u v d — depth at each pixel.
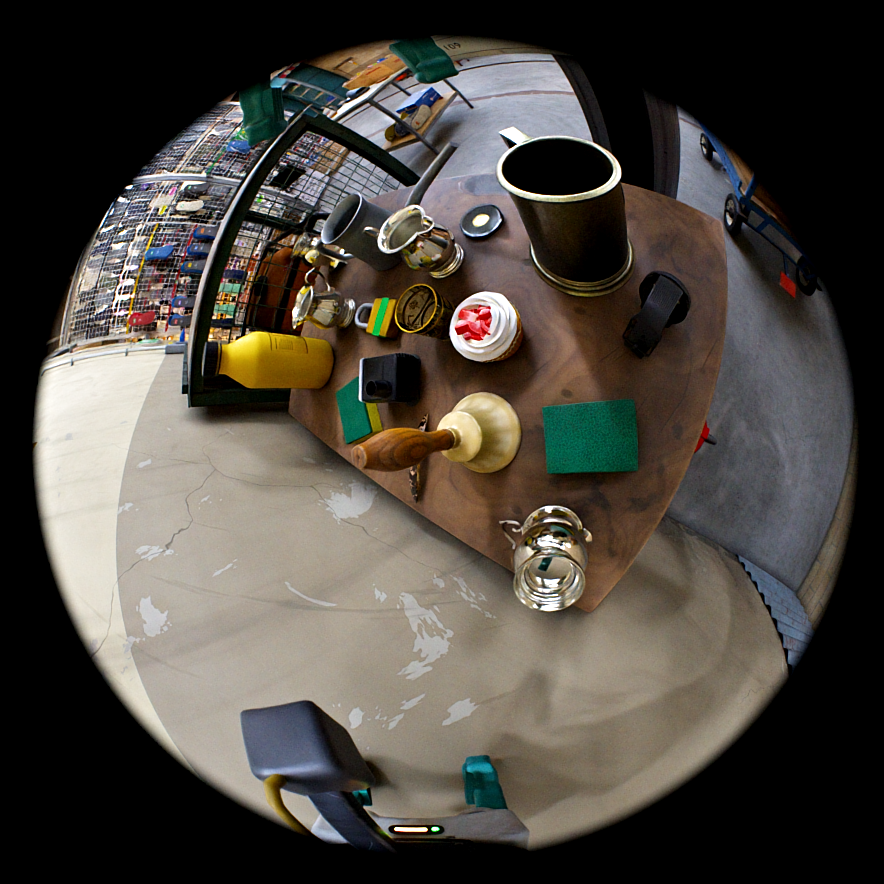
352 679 0.132
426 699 0.132
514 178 0.113
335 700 0.110
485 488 0.271
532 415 0.235
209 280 0.273
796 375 0.261
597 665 0.175
